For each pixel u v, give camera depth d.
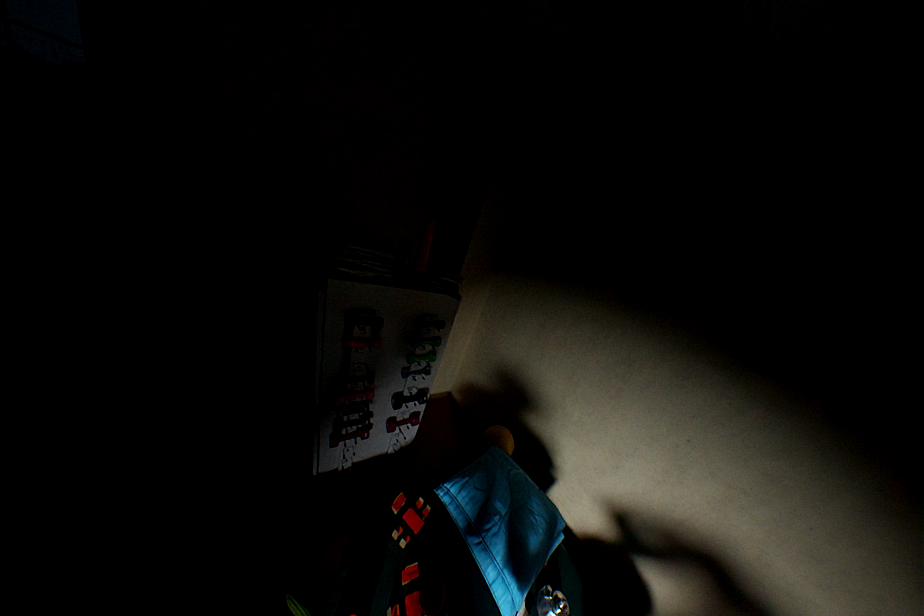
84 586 0.796
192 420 1.508
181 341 1.341
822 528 0.668
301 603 0.715
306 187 1.301
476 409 2.225
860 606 0.592
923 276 0.550
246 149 1.093
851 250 0.649
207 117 0.973
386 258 0.877
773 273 0.783
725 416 0.873
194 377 1.476
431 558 0.966
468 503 0.961
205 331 1.384
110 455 1.058
